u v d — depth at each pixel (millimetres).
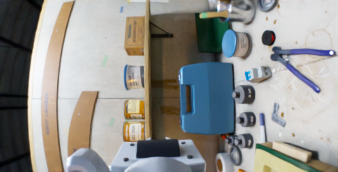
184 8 939
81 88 829
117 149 812
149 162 103
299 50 297
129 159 136
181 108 671
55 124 784
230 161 668
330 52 215
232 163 643
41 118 777
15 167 1798
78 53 848
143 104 719
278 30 374
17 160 1829
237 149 607
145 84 655
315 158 248
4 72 1844
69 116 804
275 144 345
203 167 128
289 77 346
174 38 910
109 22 885
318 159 239
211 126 646
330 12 204
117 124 828
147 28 683
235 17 484
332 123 217
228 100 661
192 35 922
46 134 771
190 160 134
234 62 669
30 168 2159
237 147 625
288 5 318
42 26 841
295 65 324
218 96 658
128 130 656
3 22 1664
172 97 959
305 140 285
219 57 844
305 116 292
